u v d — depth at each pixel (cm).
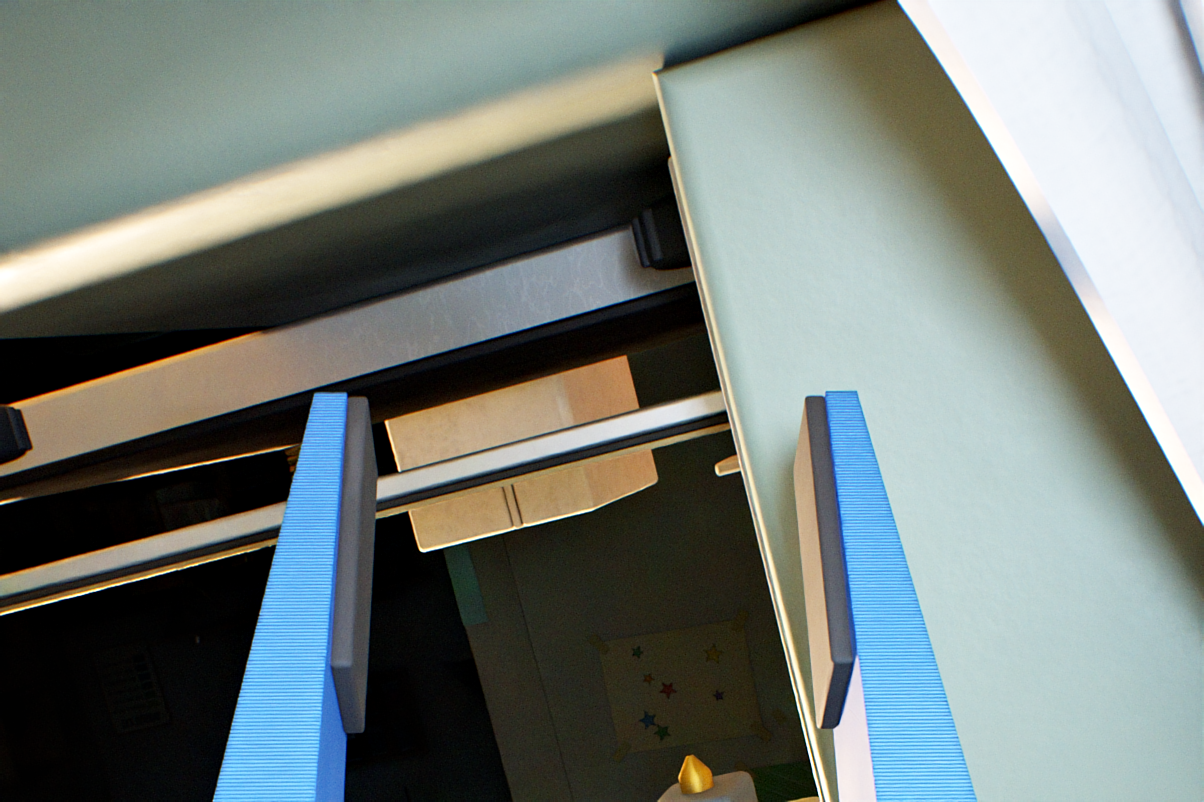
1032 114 13.8
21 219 25.6
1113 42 13.8
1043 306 22.7
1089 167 14.2
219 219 26.2
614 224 40.9
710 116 23.1
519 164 28.4
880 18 22.3
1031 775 24.2
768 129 22.9
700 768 36.5
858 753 16.5
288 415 36.7
